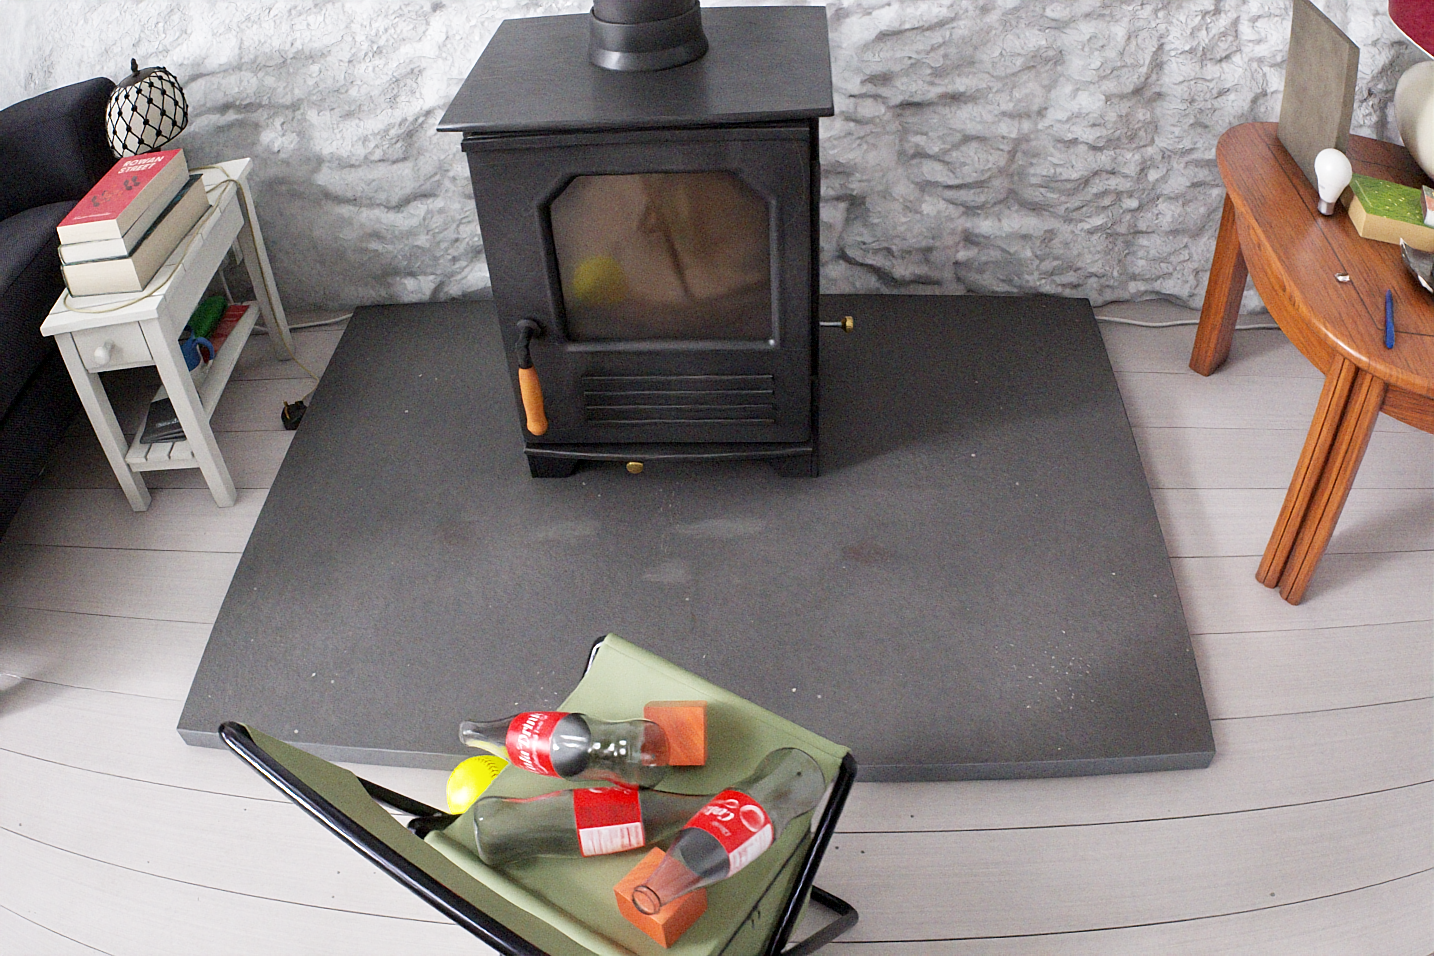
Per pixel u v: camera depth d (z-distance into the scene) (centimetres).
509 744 95.0
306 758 79.2
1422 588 148.1
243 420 187.6
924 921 119.2
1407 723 131.0
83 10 165.4
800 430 154.5
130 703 143.1
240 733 69.6
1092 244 193.5
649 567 154.2
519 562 155.7
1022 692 136.5
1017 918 118.5
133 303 143.8
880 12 166.9
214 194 165.7
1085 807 128.3
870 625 145.4
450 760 134.0
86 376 151.3
